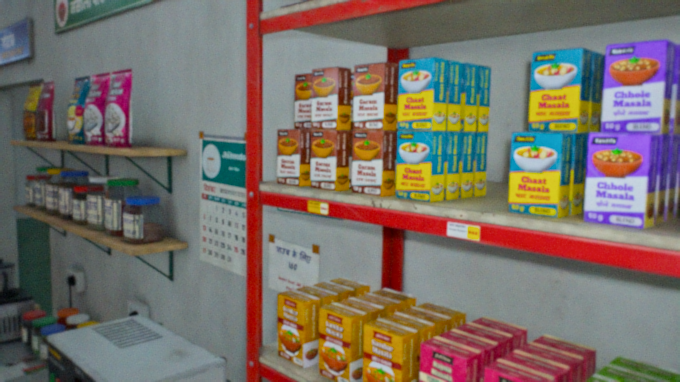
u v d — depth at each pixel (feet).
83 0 7.886
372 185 2.544
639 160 1.735
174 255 6.496
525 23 2.929
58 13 8.629
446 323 2.708
